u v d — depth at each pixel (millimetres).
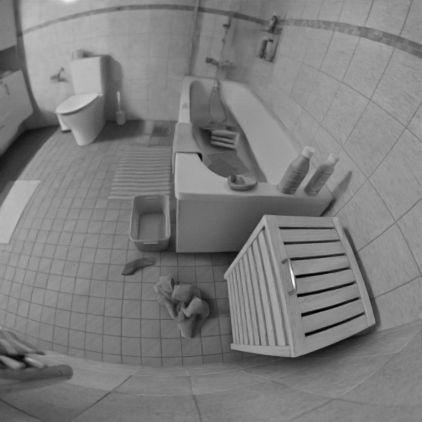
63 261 895
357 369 222
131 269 950
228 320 880
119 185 1328
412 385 74
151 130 1881
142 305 858
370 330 459
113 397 241
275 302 465
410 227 385
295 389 246
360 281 470
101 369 474
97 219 1121
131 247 1052
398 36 266
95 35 1128
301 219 599
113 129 1818
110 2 898
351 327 374
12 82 997
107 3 897
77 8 832
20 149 1431
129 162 1504
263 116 1323
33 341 556
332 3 474
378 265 498
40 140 1566
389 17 253
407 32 222
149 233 1129
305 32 759
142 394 290
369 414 77
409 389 72
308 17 685
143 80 1639
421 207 347
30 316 634
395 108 397
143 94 1767
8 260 770
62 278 833
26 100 1320
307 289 442
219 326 856
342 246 552
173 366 680
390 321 388
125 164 1481
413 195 377
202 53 1490
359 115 568
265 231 595
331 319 390
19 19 611
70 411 129
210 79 1667
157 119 2041
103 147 1597
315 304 416
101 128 1768
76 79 1316
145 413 191
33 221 992
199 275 1020
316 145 866
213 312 898
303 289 441
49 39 971
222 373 505
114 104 1790
